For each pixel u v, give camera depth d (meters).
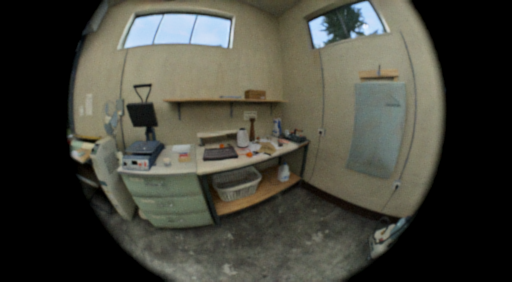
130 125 0.697
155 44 0.775
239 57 1.404
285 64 1.736
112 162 0.340
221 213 0.760
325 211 0.820
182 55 1.010
